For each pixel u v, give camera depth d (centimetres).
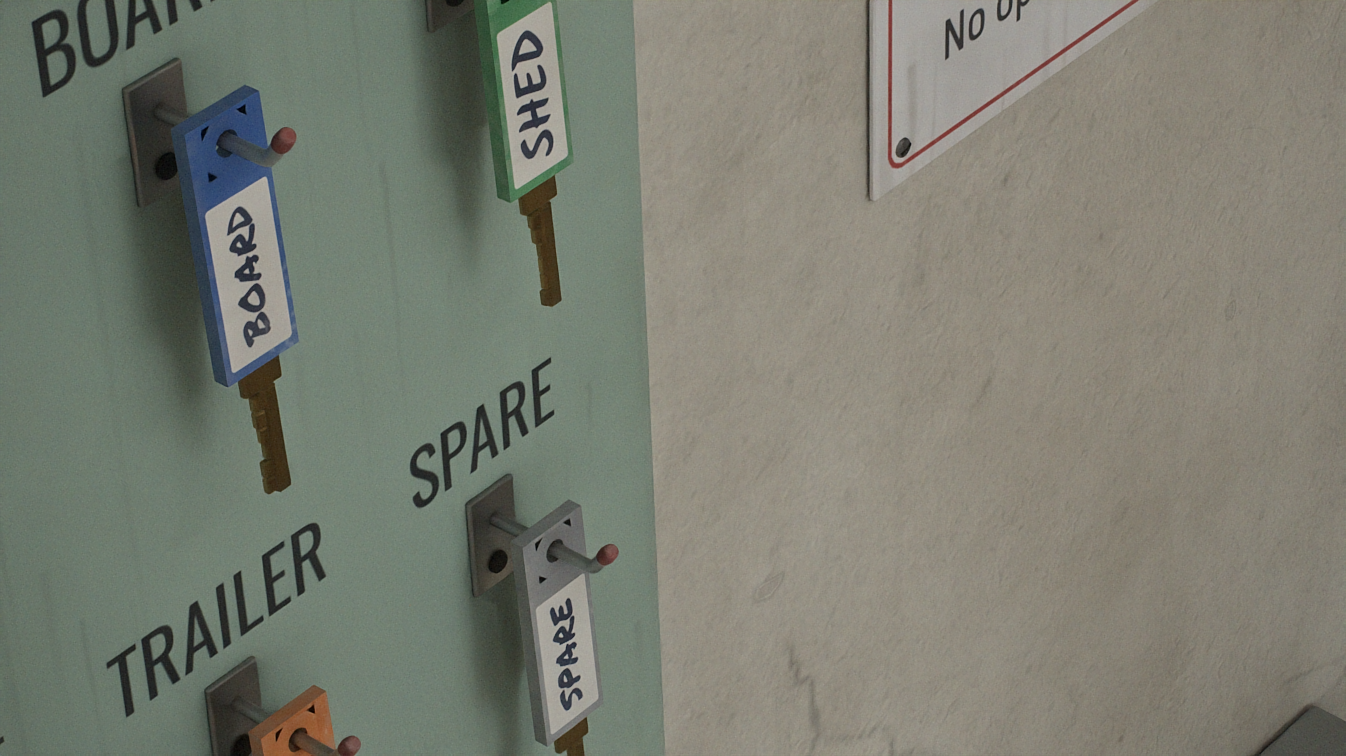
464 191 104.6
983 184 132.2
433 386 106.9
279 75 97.0
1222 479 155.3
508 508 111.6
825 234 125.8
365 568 107.8
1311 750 168.0
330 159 99.8
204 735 105.1
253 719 104.7
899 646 140.2
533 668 111.3
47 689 99.4
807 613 134.3
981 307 135.3
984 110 129.5
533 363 110.1
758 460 128.0
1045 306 138.8
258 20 95.7
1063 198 136.7
